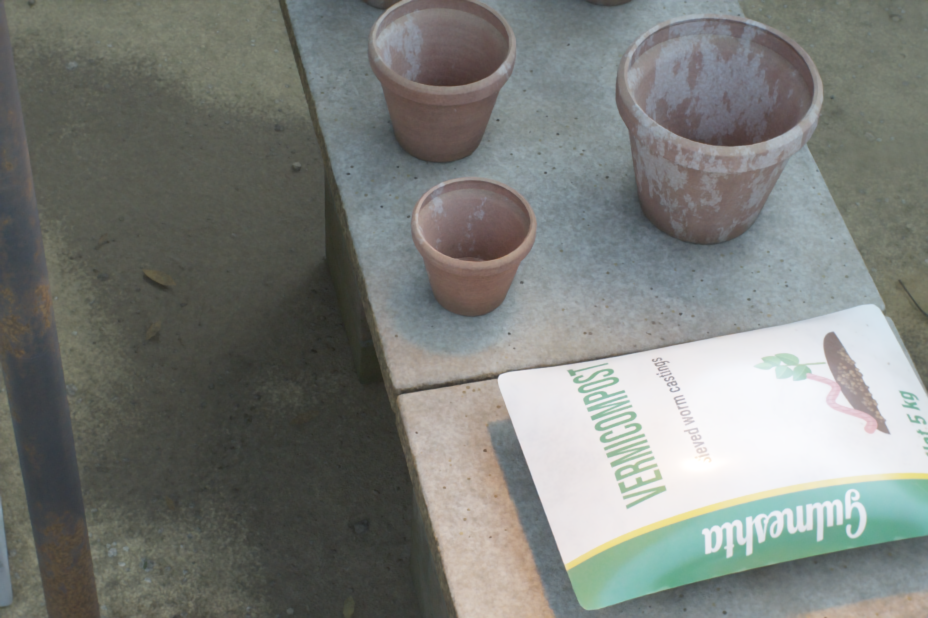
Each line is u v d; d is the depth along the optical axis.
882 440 1.920
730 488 1.868
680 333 2.105
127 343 2.691
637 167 2.149
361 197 2.206
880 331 2.042
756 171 2.075
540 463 1.922
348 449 2.599
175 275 2.769
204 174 2.891
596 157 2.260
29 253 1.841
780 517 1.865
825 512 1.874
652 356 1.977
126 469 2.567
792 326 2.018
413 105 2.160
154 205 2.849
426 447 1.999
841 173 2.946
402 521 2.531
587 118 2.297
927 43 3.126
